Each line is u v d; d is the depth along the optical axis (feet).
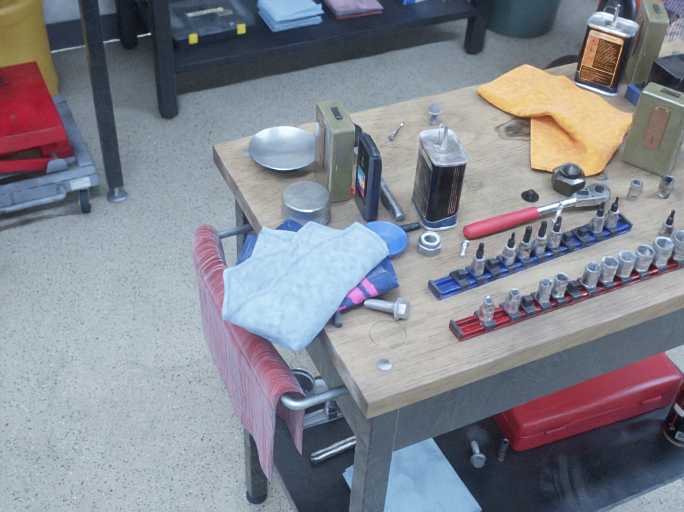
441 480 4.964
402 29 9.825
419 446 5.111
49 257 7.756
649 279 3.770
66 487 6.152
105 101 7.617
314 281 3.434
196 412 6.655
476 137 4.445
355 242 3.610
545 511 5.063
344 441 5.250
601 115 4.604
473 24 10.241
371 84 9.958
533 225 3.985
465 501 4.869
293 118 9.419
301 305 3.393
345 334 3.468
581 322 3.573
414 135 4.432
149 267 7.726
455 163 3.691
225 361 4.237
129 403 6.685
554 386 3.947
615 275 3.761
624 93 4.798
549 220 4.015
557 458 5.323
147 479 6.227
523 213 3.937
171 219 8.185
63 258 7.755
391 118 4.528
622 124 4.459
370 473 3.710
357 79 10.018
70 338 7.111
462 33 10.863
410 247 3.843
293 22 9.540
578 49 10.719
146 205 8.308
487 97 4.655
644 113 4.147
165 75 8.941
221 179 8.634
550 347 3.533
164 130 9.160
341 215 3.972
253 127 9.270
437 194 3.789
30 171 7.954
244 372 3.919
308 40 9.415
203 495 6.158
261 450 4.031
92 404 6.662
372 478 3.743
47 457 6.316
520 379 3.782
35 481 6.175
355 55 10.382
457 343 3.462
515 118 4.574
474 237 3.880
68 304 7.372
